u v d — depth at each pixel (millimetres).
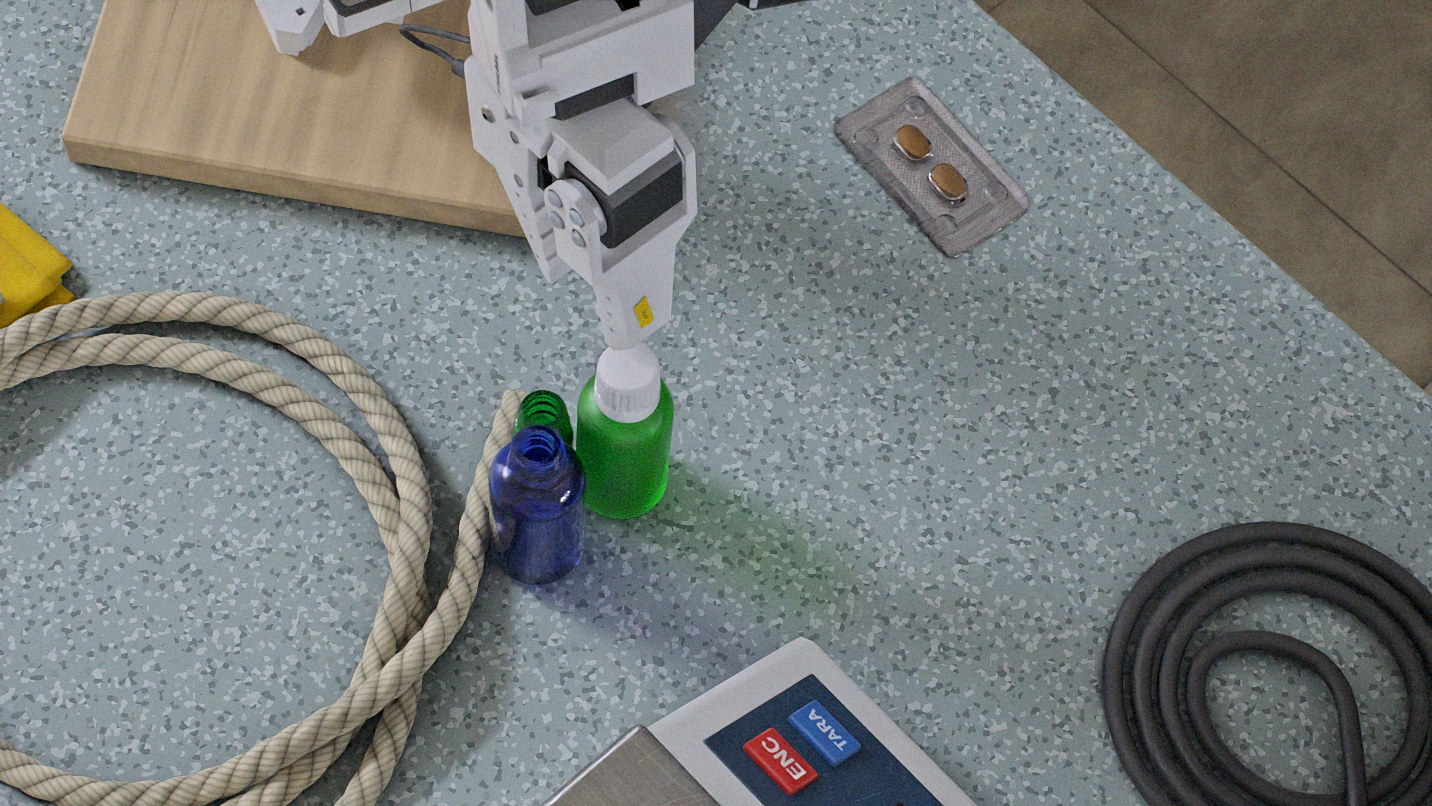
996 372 996
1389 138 2153
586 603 942
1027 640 945
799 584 950
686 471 969
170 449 960
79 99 1006
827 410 984
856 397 987
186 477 956
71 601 931
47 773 890
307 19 1012
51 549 940
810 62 1057
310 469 960
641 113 798
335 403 973
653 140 797
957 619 948
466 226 1008
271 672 923
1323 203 2121
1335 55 2188
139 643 925
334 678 923
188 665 922
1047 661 942
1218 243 1028
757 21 1065
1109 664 936
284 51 1020
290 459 961
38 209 1004
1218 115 2155
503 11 746
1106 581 958
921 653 941
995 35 1068
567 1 755
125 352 967
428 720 918
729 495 965
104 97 1008
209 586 936
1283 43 2191
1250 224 2107
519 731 918
